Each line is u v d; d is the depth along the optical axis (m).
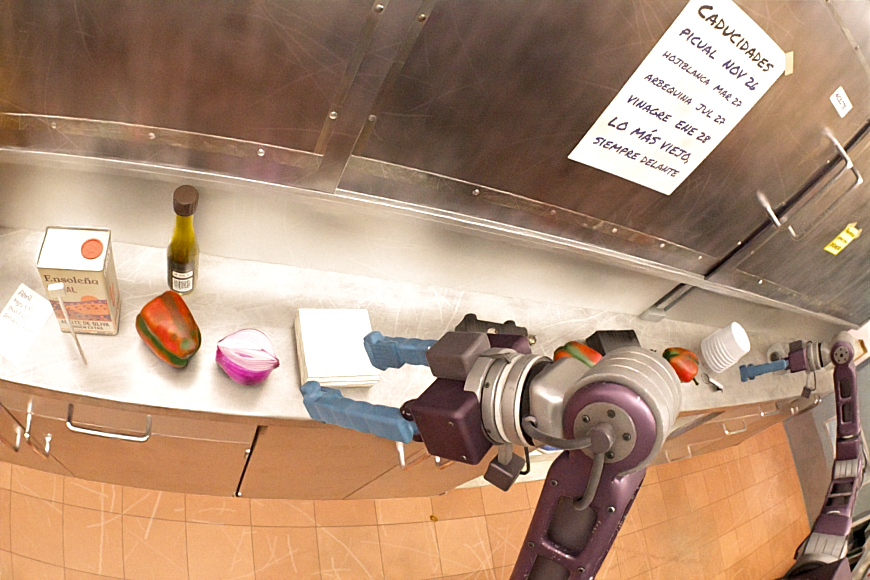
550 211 0.675
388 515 1.430
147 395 0.512
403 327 0.745
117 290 0.524
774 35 0.422
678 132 0.563
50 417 0.578
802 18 0.392
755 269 0.903
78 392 0.466
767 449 2.561
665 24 0.422
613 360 0.275
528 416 0.285
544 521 0.294
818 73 0.466
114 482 0.984
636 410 0.240
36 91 0.343
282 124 0.472
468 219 0.663
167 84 0.396
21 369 0.434
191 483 0.987
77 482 1.028
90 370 0.488
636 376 0.250
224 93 0.424
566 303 0.938
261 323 0.642
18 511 0.865
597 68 0.473
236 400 0.566
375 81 0.448
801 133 0.571
